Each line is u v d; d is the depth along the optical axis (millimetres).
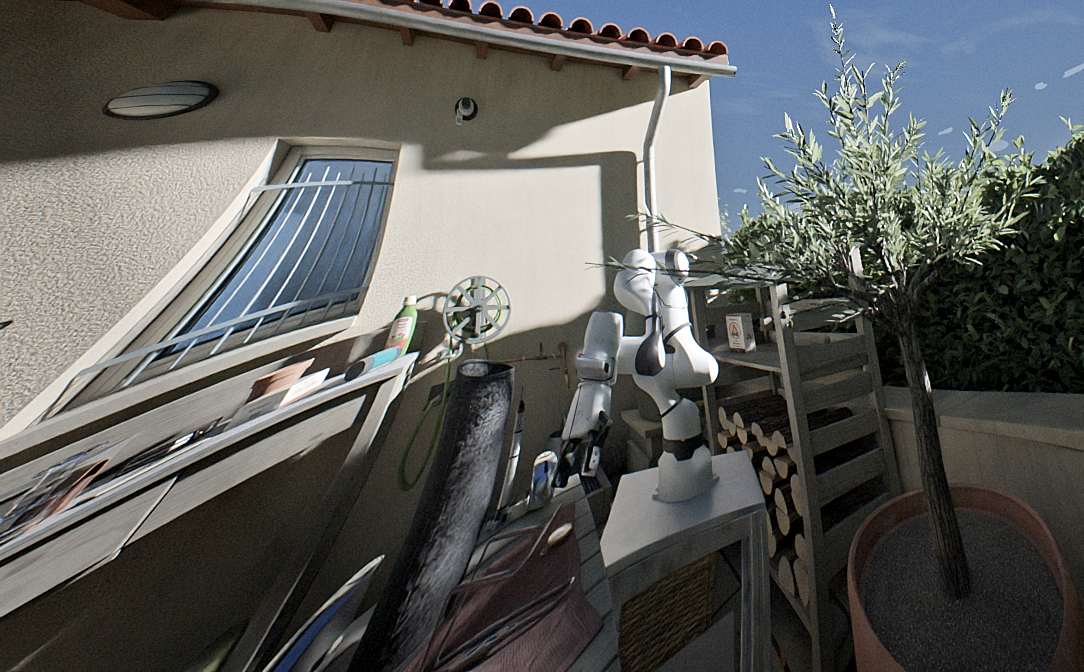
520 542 701
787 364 1462
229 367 1796
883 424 1503
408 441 1903
